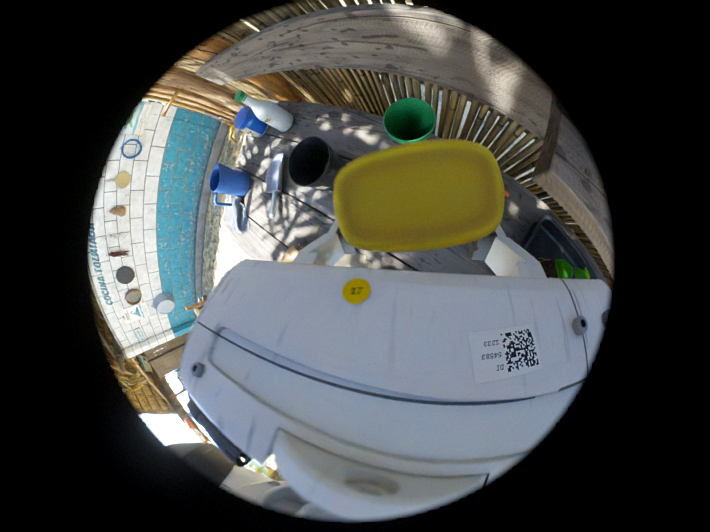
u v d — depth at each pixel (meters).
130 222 1.175
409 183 0.054
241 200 0.600
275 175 0.499
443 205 0.052
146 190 1.232
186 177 1.693
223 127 1.688
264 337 0.050
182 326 2.654
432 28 0.065
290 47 0.152
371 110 0.553
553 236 0.234
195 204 2.042
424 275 0.053
